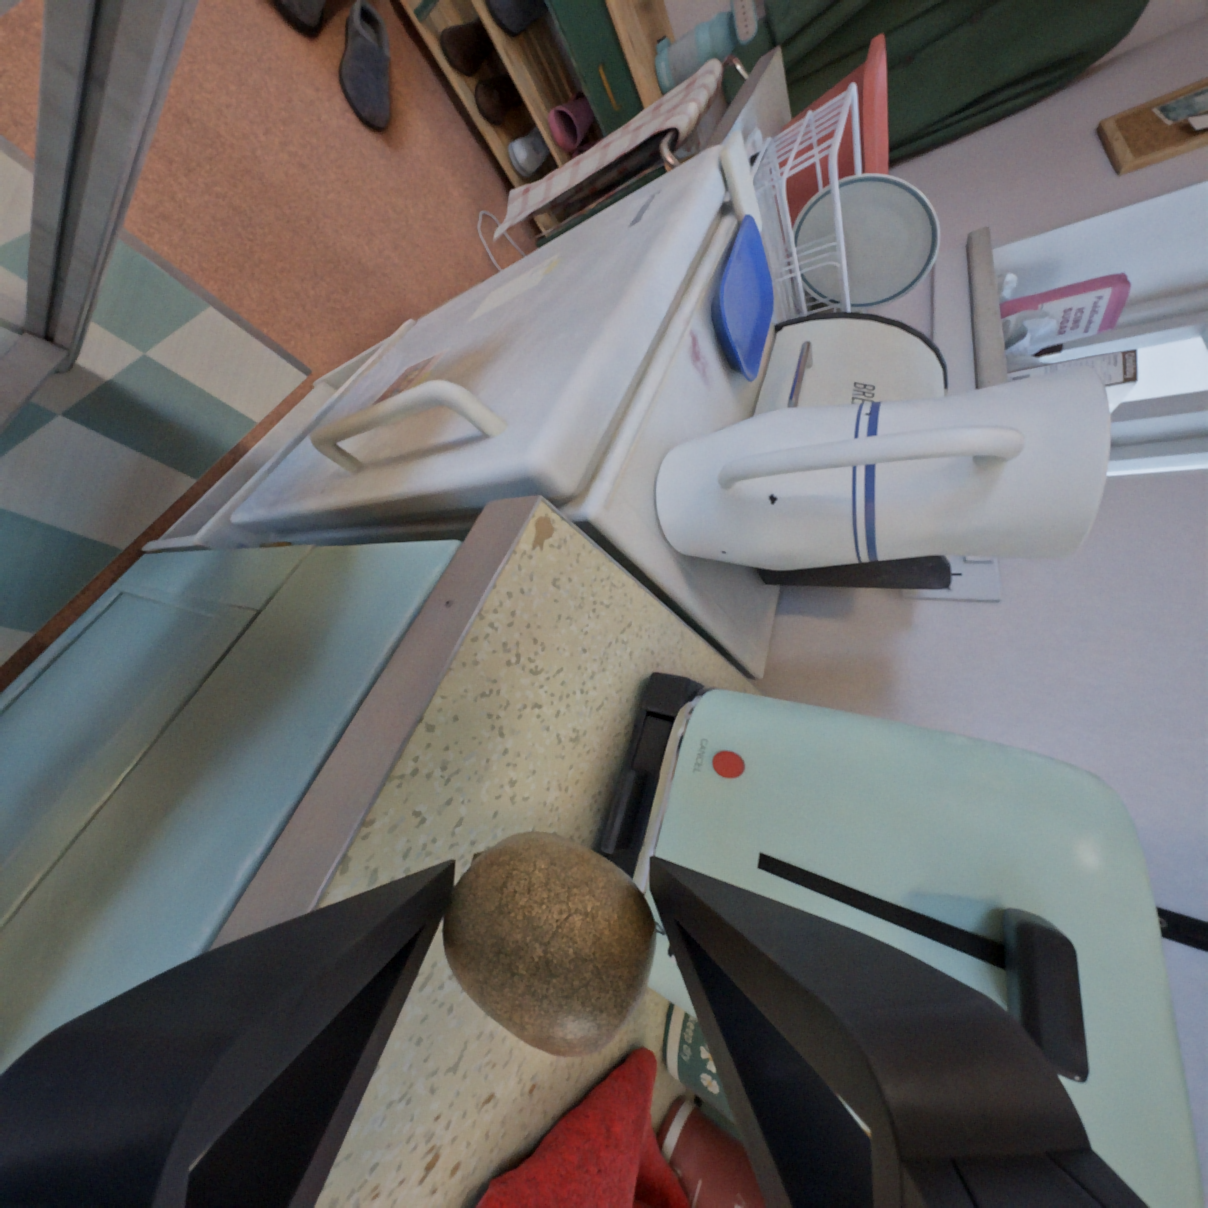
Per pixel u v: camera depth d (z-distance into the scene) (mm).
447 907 94
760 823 185
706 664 345
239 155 801
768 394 455
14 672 615
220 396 787
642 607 259
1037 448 176
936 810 161
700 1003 80
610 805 236
